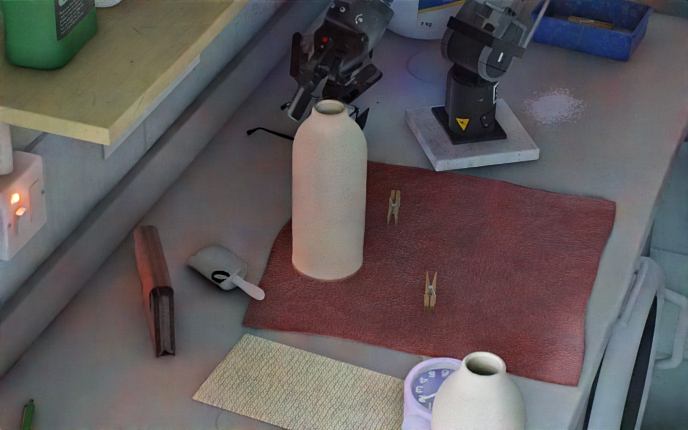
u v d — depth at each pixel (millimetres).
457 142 2246
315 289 1982
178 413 1785
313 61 2003
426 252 2056
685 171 2797
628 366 2351
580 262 2045
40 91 1476
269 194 2165
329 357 1875
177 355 1870
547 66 2494
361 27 1978
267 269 2014
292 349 1881
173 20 1604
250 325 1918
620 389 2341
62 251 1917
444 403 1520
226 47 2312
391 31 2580
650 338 2678
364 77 1971
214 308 1948
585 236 2095
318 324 1922
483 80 2210
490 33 2198
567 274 2023
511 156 2237
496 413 1503
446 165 2216
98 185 2002
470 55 2191
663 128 2343
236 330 1913
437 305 1962
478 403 1503
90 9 1549
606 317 1954
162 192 2152
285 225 2098
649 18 2645
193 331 1909
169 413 1784
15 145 1778
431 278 2009
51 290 1897
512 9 2197
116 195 2022
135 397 1805
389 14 1999
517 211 2141
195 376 1839
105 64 1523
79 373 1838
